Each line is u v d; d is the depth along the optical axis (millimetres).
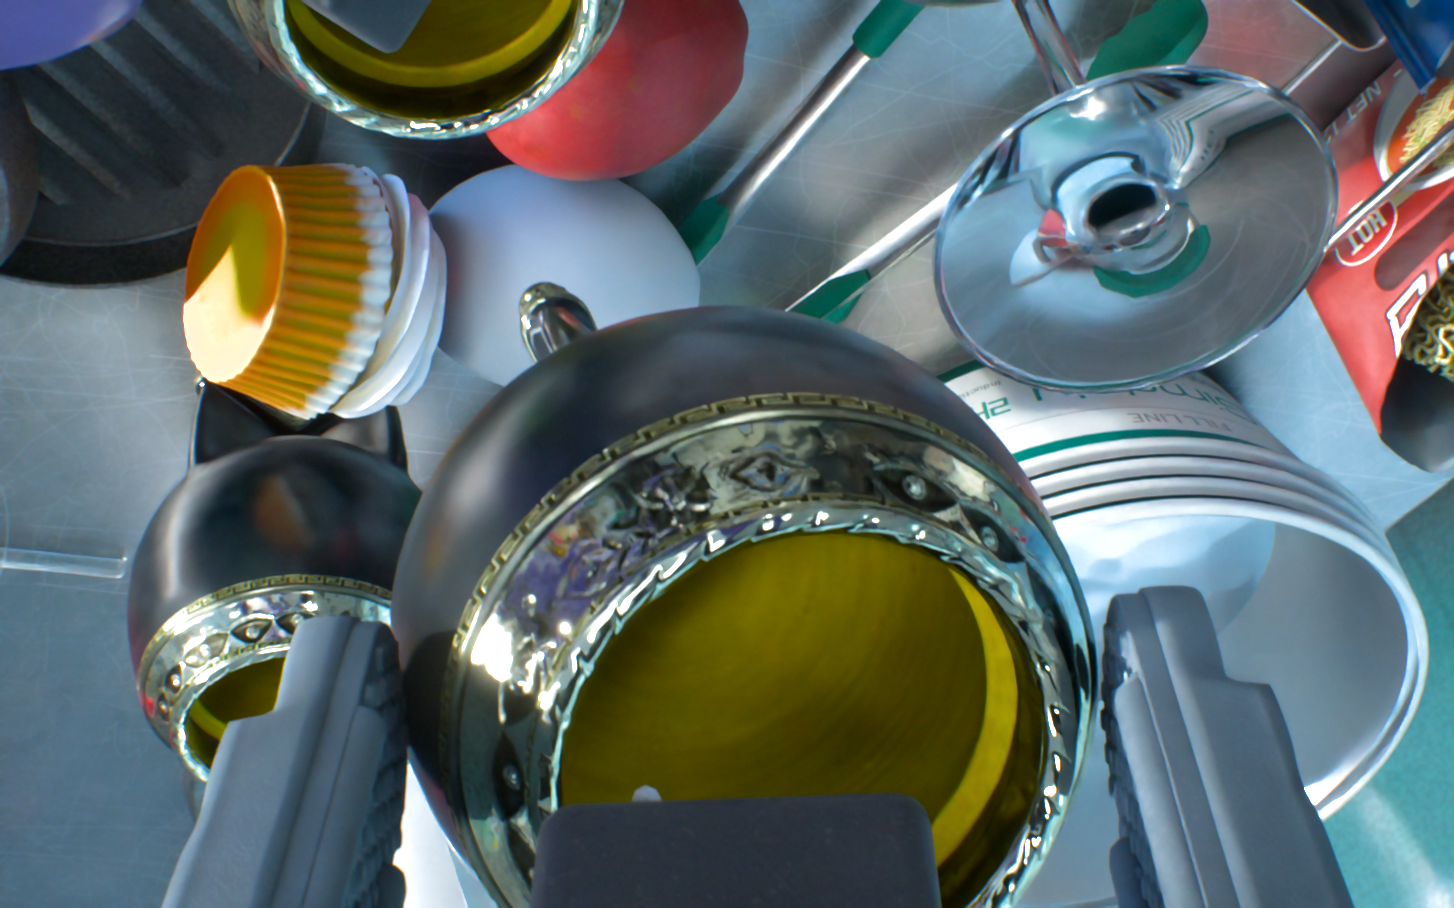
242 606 583
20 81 593
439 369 687
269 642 581
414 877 721
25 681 752
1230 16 643
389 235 571
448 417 701
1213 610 770
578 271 601
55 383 668
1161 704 254
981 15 630
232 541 592
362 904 255
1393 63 654
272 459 613
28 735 770
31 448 683
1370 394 617
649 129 560
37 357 660
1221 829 232
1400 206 629
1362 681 728
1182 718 251
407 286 575
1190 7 628
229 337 575
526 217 602
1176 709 253
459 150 634
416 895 716
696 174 652
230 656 582
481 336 607
